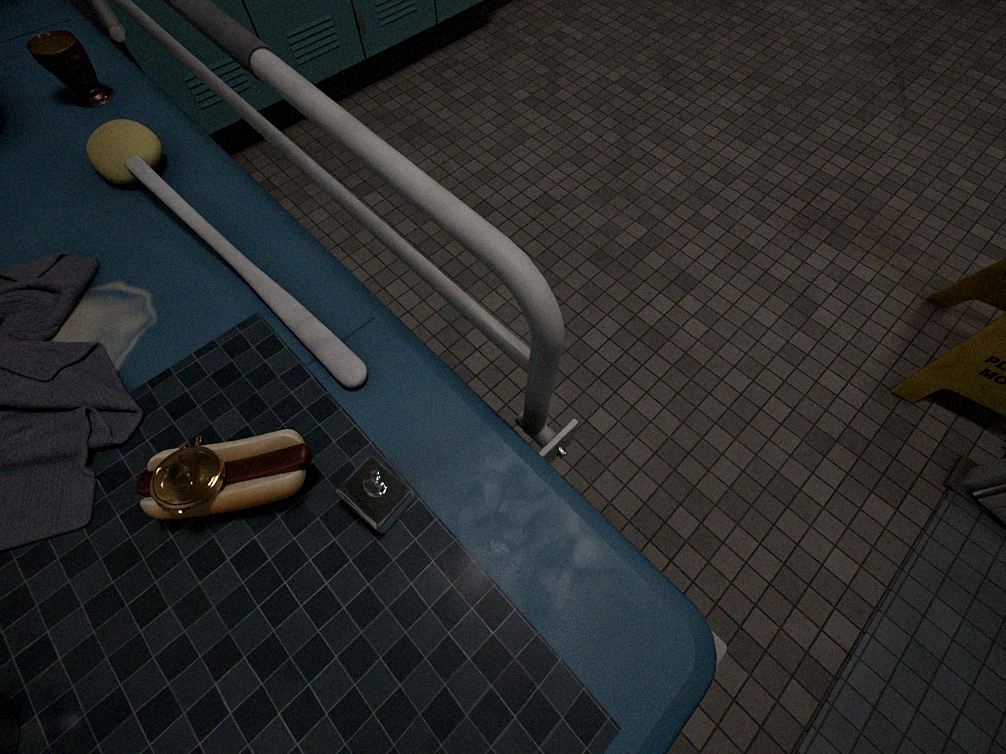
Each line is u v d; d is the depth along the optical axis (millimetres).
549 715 366
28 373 479
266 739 359
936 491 1000
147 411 483
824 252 1306
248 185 640
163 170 650
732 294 1239
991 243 1322
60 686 375
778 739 804
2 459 442
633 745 359
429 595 404
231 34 475
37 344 490
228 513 436
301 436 471
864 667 850
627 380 1119
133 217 609
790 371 1132
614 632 393
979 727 814
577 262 1288
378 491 413
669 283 1256
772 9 1891
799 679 843
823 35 1806
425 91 1643
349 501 412
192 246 587
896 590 909
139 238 593
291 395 492
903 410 1086
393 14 1487
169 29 1136
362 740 359
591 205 1390
